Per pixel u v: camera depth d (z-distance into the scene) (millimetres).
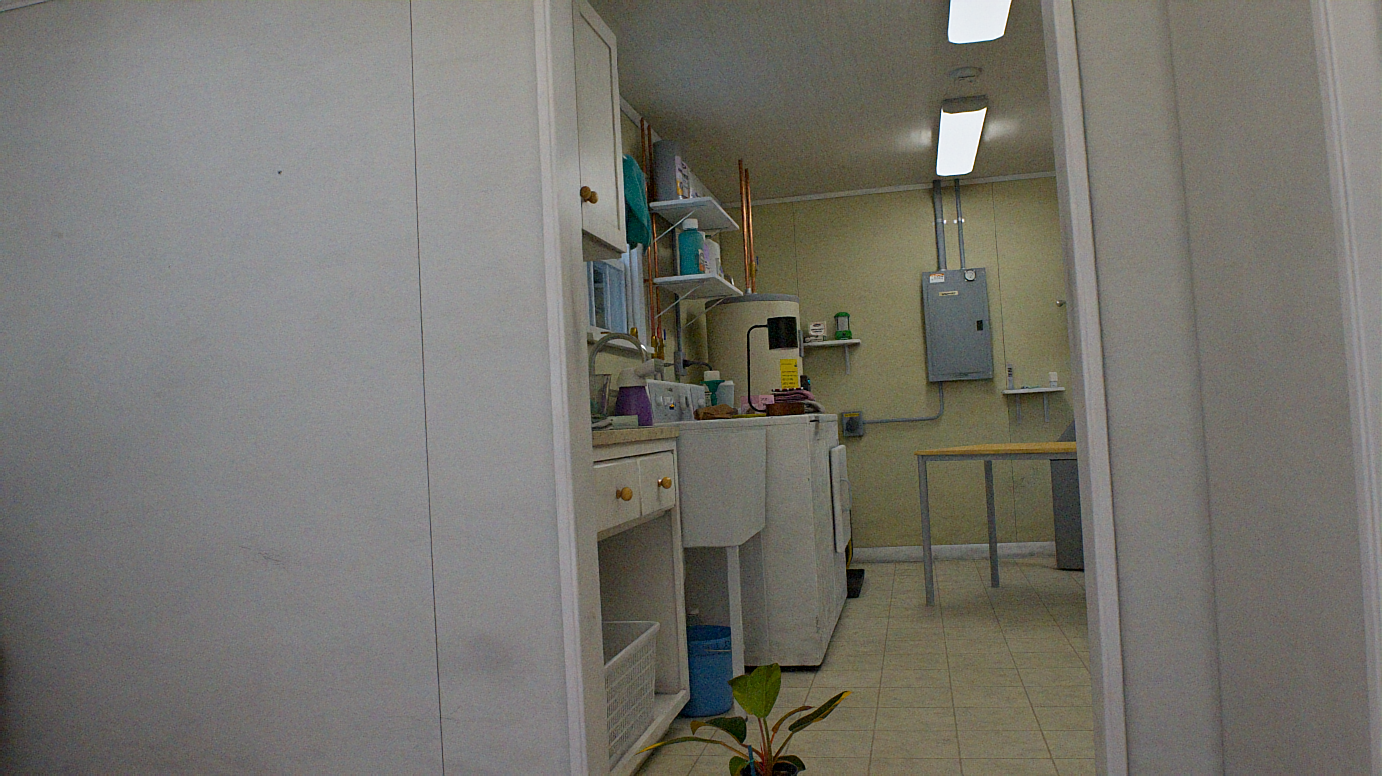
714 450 2989
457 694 2032
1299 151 1223
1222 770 1710
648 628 2719
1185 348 1748
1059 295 5877
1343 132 1073
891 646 3828
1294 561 1331
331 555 2105
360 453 2098
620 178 2989
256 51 2189
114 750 2216
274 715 2125
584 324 2120
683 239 4428
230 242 2186
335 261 2126
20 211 2323
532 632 2000
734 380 5120
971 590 4911
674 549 2924
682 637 2910
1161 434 1752
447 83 2081
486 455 2034
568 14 2142
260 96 2182
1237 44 1415
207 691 2164
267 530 2142
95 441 2251
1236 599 1596
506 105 2050
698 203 4406
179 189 2222
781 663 3528
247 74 2192
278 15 2179
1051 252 5895
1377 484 1054
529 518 2009
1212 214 1600
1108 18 1794
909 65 3975
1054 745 2583
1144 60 1778
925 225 6063
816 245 6206
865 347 6120
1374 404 1057
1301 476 1290
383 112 2112
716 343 5202
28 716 2273
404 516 2070
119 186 2259
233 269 2182
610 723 2287
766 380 5088
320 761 2097
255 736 2134
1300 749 1335
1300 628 1319
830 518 4214
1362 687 1128
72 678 2247
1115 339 1775
